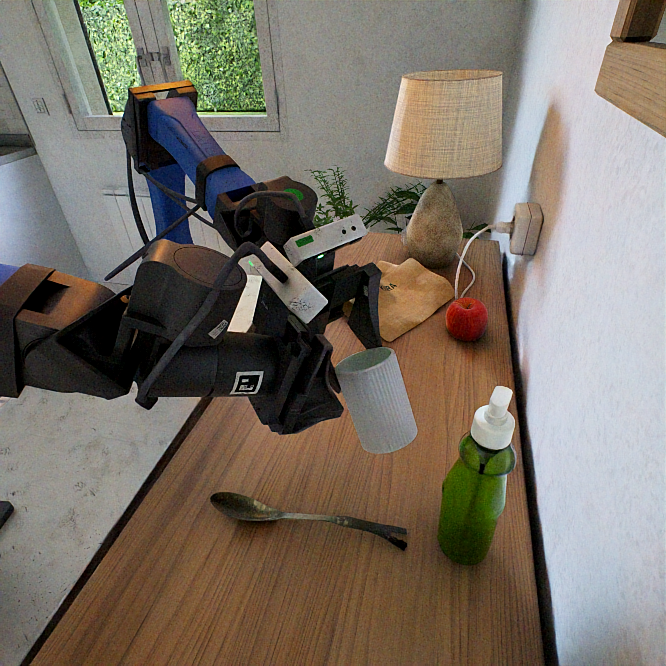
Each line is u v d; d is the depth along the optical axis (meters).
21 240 2.307
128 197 2.221
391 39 1.614
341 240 0.446
